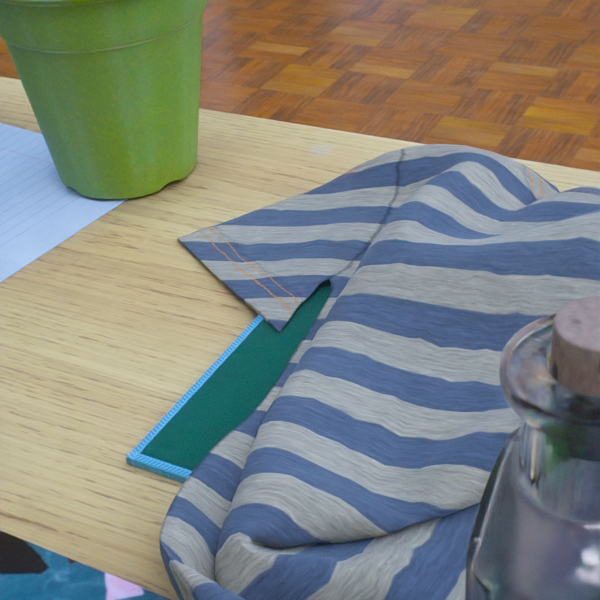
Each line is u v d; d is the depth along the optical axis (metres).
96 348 0.443
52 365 0.436
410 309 0.405
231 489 0.356
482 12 2.775
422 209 0.450
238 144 0.582
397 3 2.885
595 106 2.282
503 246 0.405
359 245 0.477
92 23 0.470
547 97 2.338
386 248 0.429
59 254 0.506
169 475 0.375
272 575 0.307
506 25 2.690
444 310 0.401
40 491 0.377
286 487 0.329
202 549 0.320
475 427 0.356
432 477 0.342
